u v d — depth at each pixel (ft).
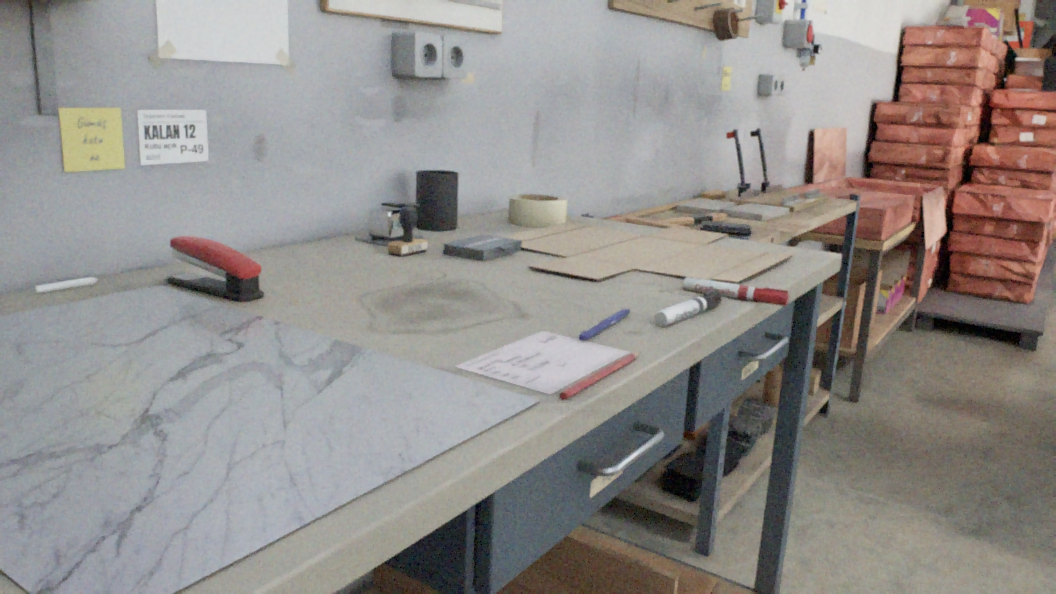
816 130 11.625
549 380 2.327
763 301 3.306
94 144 3.211
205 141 3.623
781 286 3.630
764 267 3.886
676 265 3.921
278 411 2.021
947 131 14.026
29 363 2.267
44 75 2.998
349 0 4.120
